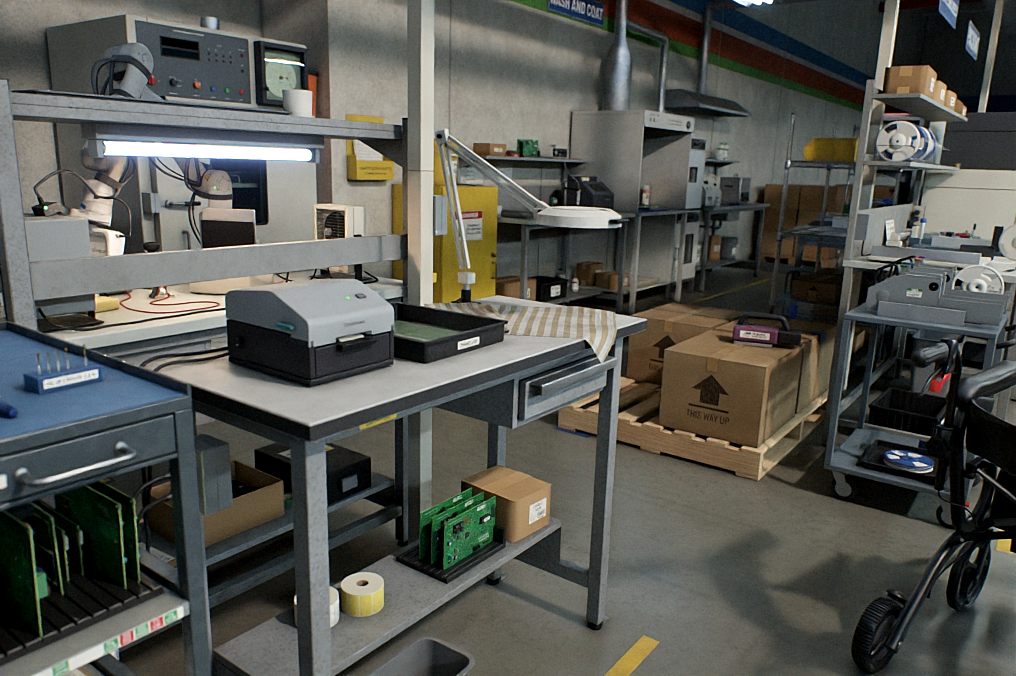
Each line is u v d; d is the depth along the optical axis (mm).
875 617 1937
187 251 1734
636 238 6535
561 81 6528
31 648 927
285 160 4122
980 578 2330
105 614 997
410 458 2415
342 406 1183
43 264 1494
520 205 6302
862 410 3433
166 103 1753
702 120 8996
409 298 2297
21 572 944
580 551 2572
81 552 1073
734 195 9034
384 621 1643
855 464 3022
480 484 2071
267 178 4049
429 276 2286
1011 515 2111
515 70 5995
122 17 3410
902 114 5062
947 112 3838
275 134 2014
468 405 1729
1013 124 4827
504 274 6314
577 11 6530
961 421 1913
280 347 1296
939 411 3826
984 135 4928
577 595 2308
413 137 2179
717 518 2849
